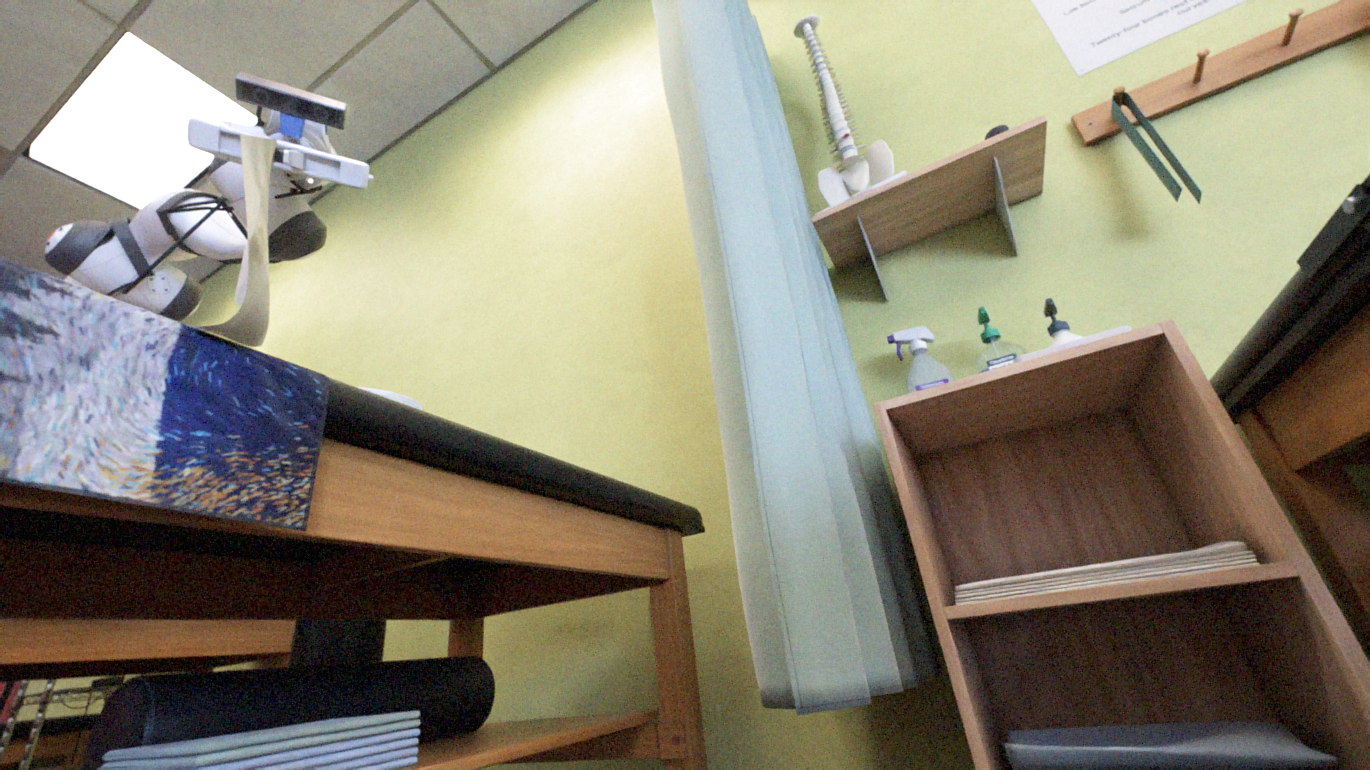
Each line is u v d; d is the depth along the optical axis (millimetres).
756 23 1887
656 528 1229
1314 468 852
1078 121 1340
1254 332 759
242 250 965
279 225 892
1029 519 1135
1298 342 699
